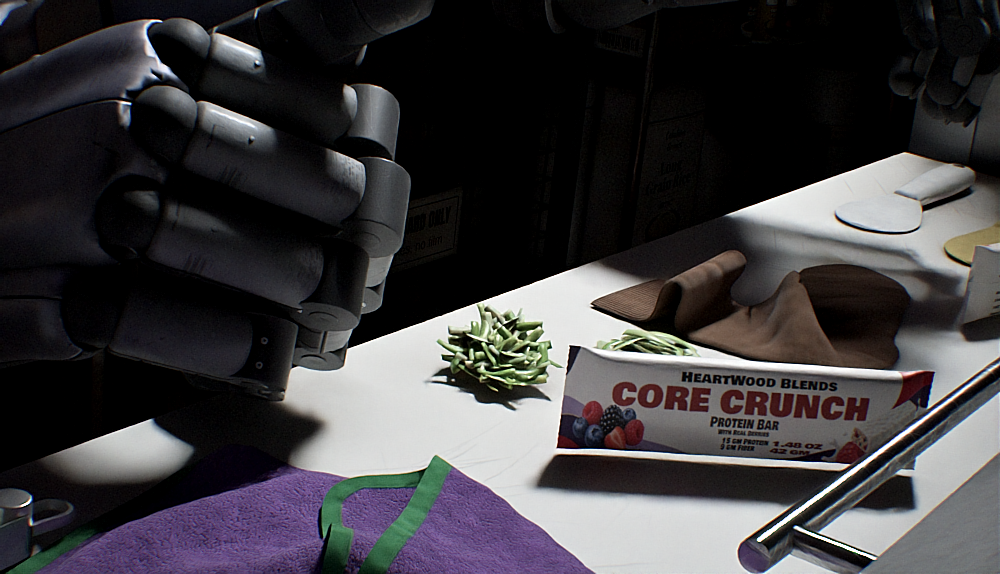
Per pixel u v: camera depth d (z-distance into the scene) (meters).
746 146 3.394
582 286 0.843
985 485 0.500
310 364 0.650
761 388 0.639
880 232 1.003
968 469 0.674
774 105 3.804
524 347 0.712
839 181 1.113
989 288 0.847
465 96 2.507
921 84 0.967
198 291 2.479
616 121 2.978
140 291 0.568
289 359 0.593
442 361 0.726
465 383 0.705
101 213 0.561
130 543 0.503
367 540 0.488
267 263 0.582
